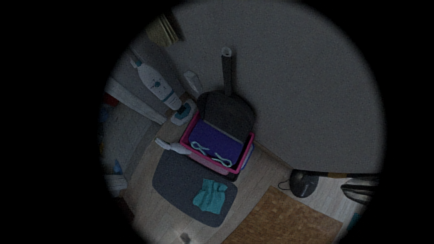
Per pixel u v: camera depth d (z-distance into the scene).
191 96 0.790
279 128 0.343
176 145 0.464
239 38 0.139
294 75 0.147
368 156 0.117
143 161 0.614
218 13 0.097
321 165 0.330
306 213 0.571
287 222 0.551
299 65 0.124
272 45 0.121
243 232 0.520
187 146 0.435
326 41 0.064
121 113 0.727
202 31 0.152
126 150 0.614
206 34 0.158
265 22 0.089
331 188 0.641
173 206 0.541
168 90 0.469
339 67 0.078
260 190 0.635
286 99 0.212
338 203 0.587
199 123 0.481
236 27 0.117
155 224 0.449
